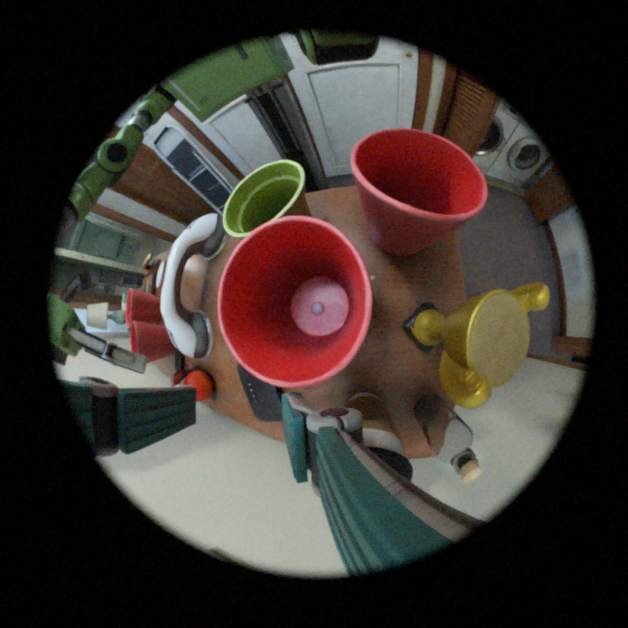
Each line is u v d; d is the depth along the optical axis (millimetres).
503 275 672
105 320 337
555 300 423
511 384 226
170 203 1126
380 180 122
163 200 1034
